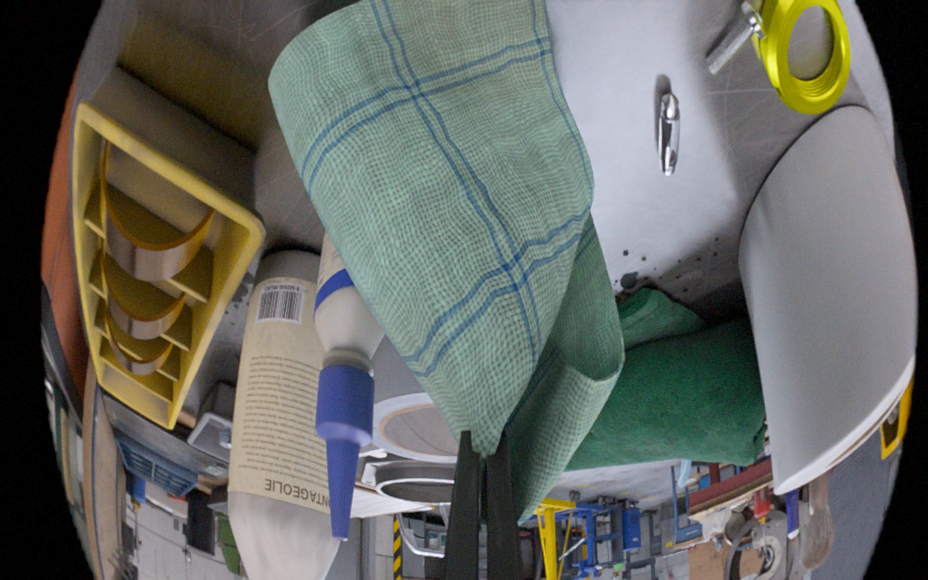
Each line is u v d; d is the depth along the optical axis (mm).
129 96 106
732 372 217
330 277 153
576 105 149
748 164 164
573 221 122
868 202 107
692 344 238
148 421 392
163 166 113
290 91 102
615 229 200
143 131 110
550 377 120
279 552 154
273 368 178
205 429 407
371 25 110
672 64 132
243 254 152
